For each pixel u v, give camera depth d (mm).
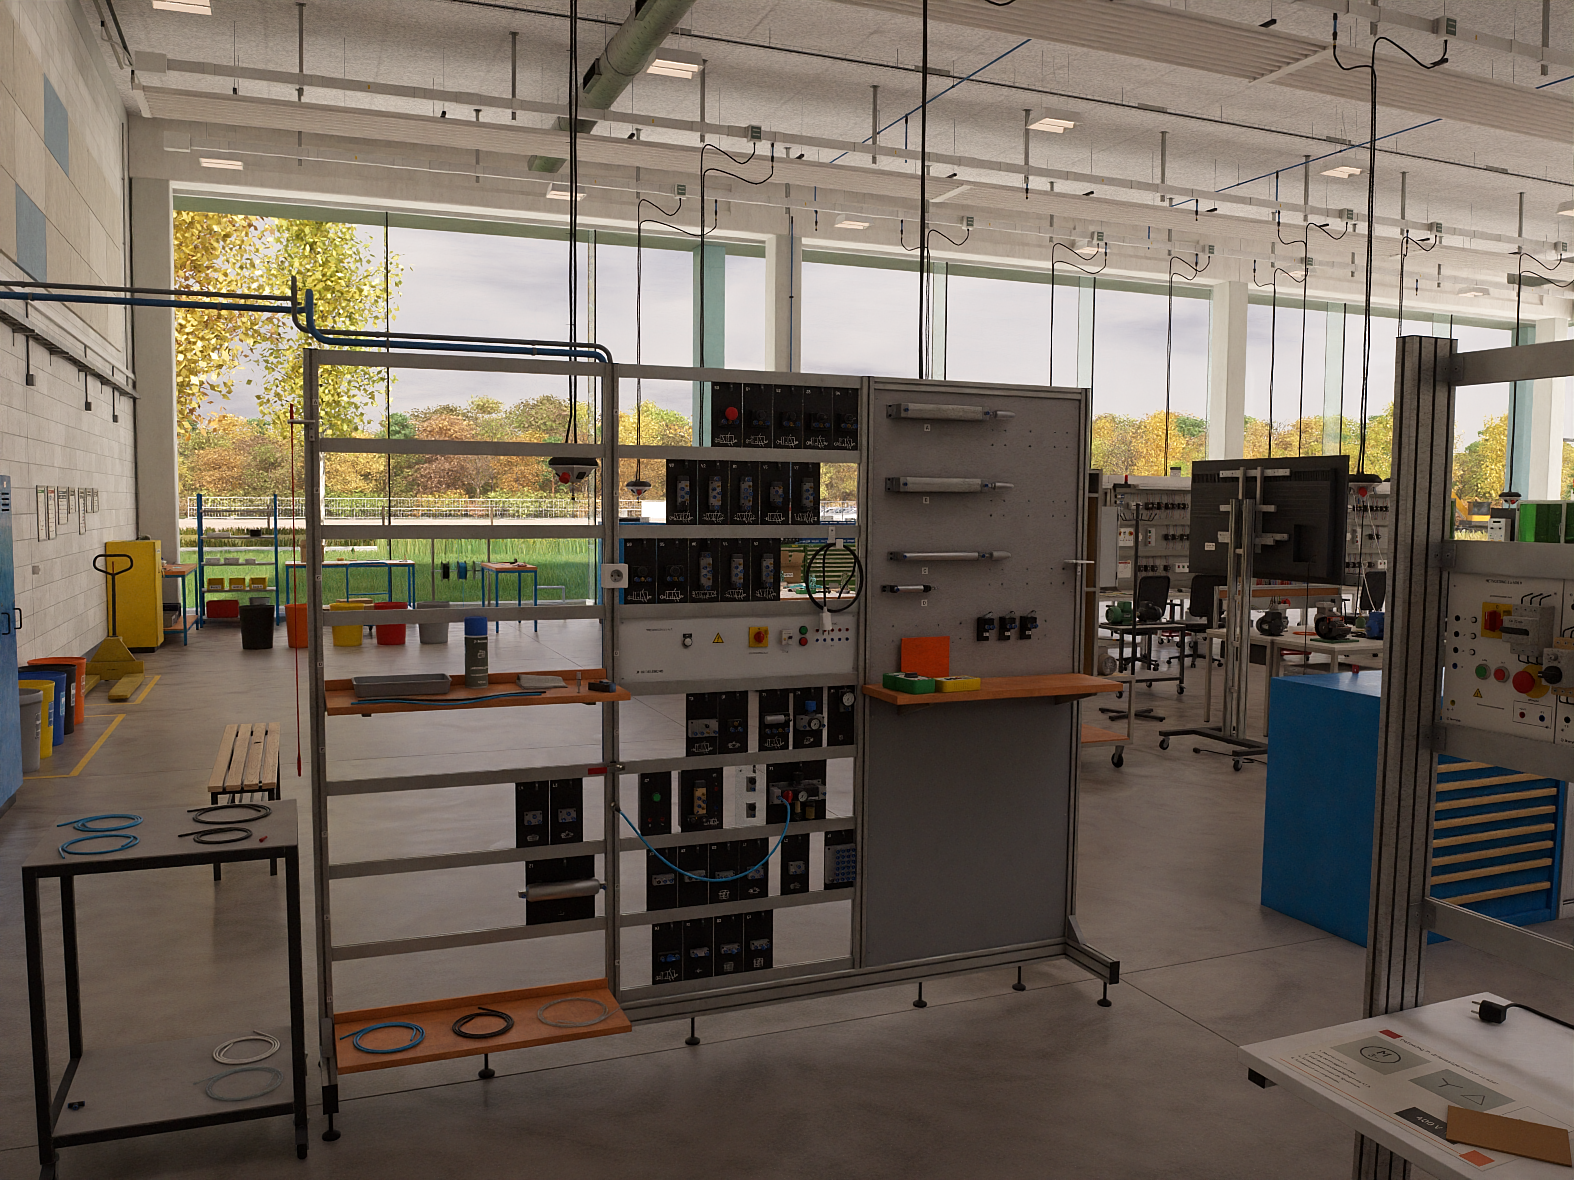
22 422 9287
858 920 4040
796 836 3950
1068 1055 3791
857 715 3991
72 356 10825
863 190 16183
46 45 10257
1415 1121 1893
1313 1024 4016
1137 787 7454
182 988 4224
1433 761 2304
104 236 13248
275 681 11475
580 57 13515
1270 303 25538
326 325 38956
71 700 8771
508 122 15870
